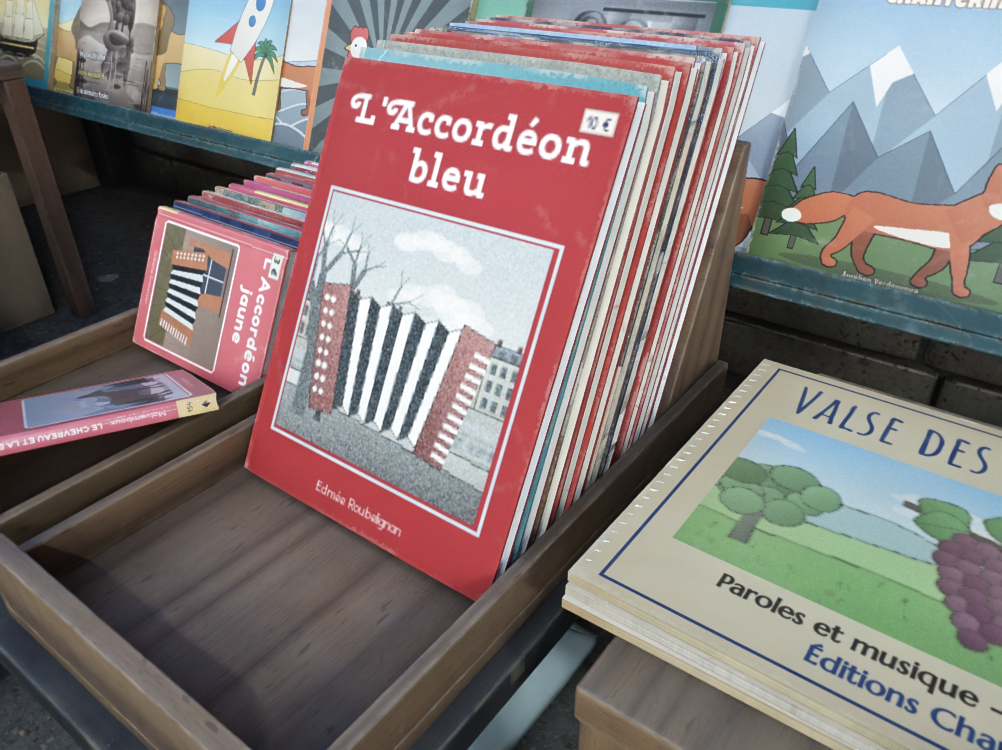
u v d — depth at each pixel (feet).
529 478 1.426
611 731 1.115
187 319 2.163
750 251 2.208
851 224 2.057
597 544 1.271
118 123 3.764
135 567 1.550
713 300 1.858
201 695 1.299
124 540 1.616
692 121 1.506
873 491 1.379
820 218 2.098
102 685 1.259
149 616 1.443
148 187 6.262
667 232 1.573
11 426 1.653
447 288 1.498
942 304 1.886
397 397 1.555
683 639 1.127
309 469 1.678
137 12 3.763
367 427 1.595
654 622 1.149
